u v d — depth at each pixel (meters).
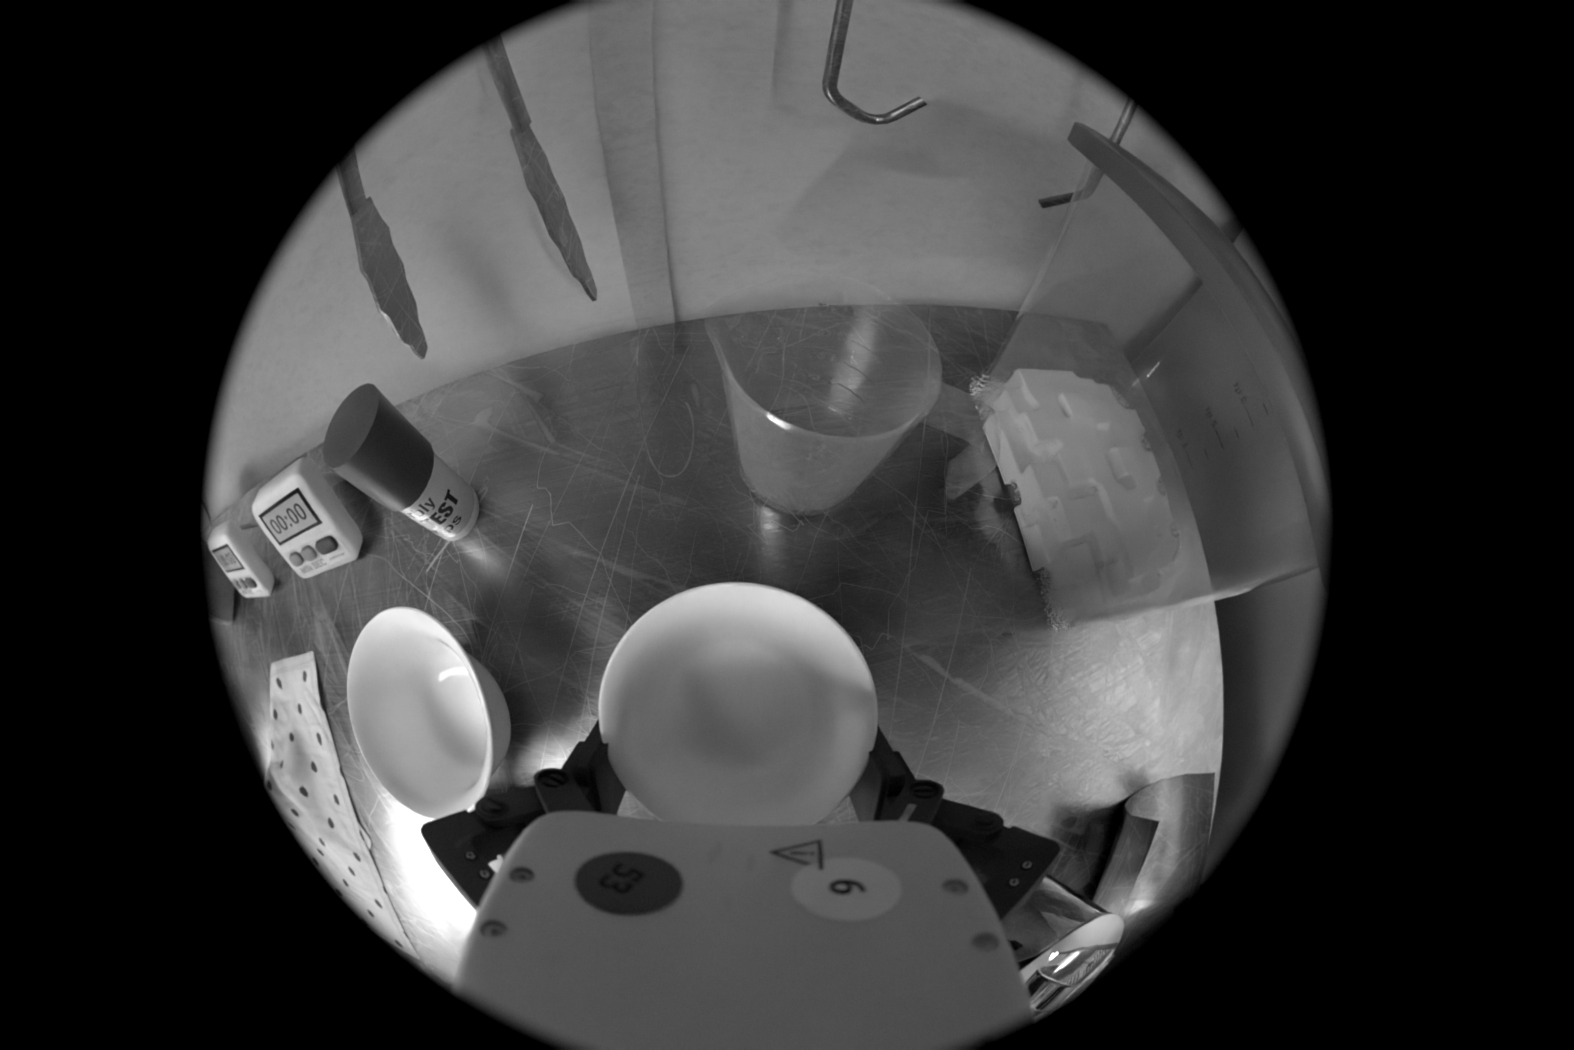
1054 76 0.086
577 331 0.257
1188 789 0.150
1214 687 0.200
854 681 0.146
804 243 0.229
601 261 0.210
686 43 0.091
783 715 0.182
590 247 0.197
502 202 0.147
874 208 0.207
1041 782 0.184
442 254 0.158
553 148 0.129
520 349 0.254
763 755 0.175
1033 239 0.227
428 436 0.223
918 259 0.250
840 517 0.223
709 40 0.091
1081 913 0.080
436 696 0.169
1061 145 0.139
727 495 0.222
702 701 0.182
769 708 0.183
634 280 0.227
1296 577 0.155
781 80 0.120
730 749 0.176
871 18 0.079
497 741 0.142
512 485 0.217
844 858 0.074
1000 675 0.202
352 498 0.207
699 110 0.132
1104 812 0.175
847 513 0.223
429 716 0.164
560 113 0.111
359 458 0.114
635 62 0.094
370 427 0.114
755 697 0.184
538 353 0.249
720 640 0.181
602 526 0.214
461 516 0.194
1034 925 0.087
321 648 0.174
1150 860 0.152
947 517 0.226
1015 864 0.077
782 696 0.184
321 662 0.171
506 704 0.167
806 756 0.162
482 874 0.064
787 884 0.066
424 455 0.153
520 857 0.063
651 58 0.094
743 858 0.075
